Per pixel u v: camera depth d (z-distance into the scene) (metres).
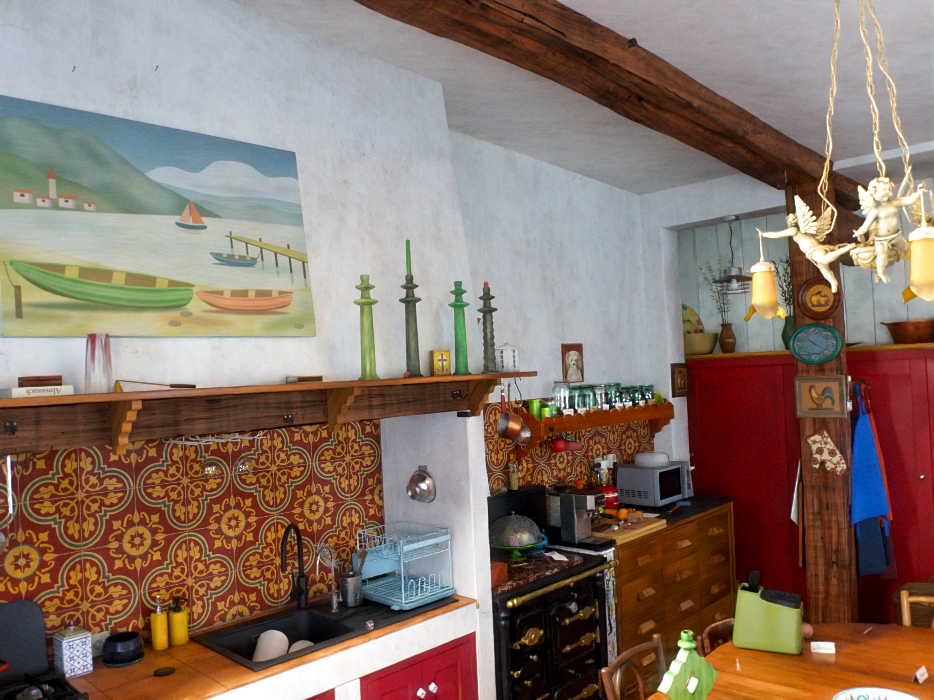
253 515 3.109
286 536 2.978
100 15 2.359
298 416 2.593
